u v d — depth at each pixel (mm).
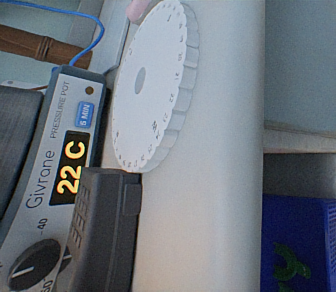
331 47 289
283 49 207
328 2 317
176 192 136
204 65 148
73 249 144
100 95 272
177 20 171
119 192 156
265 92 177
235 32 142
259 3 156
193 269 109
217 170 118
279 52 201
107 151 253
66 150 232
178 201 132
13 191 216
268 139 198
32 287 196
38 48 438
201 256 107
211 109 131
